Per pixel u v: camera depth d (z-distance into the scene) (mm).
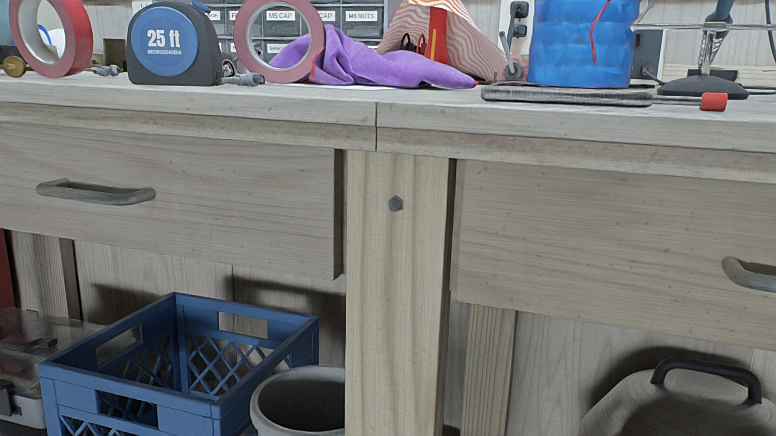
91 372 912
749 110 444
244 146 543
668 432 845
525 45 1049
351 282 539
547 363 1184
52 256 1517
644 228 443
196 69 553
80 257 1549
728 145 367
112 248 1504
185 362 1257
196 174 568
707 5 947
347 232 528
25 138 632
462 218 489
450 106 420
